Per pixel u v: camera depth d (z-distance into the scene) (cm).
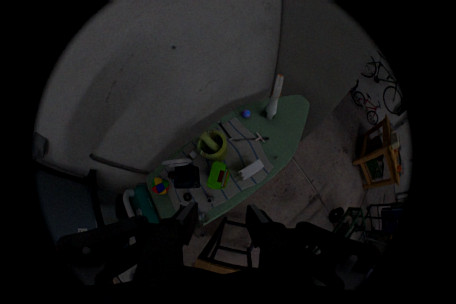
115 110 23.9
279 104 45.2
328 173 102.1
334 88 27.0
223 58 33.7
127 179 53.6
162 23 11.4
